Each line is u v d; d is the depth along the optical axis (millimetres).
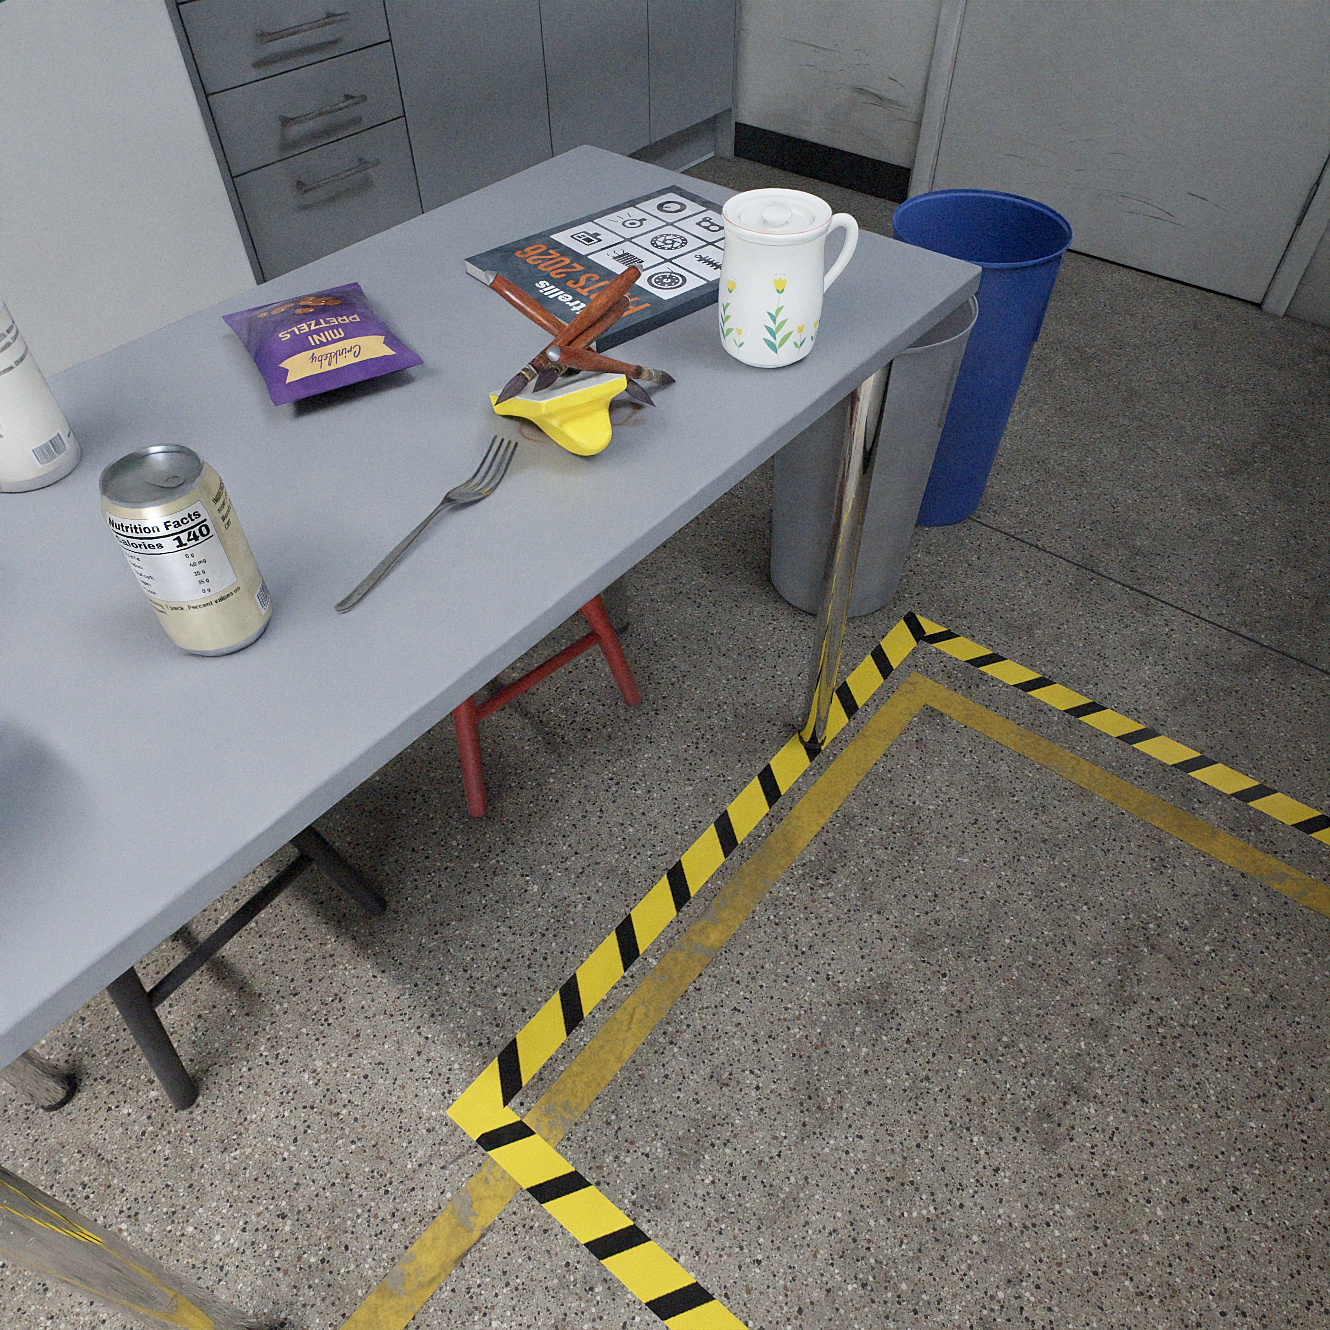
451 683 605
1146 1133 1123
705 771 1475
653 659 1632
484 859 1374
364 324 828
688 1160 1106
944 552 1812
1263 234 2338
